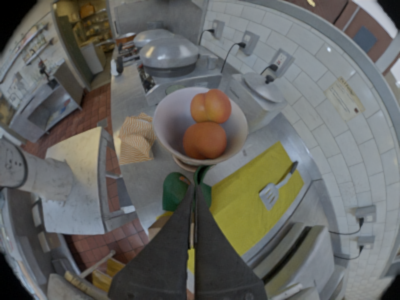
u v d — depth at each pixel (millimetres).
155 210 255
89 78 1319
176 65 280
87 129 1098
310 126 350
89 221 180
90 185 221
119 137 299
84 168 232
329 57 151
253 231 275
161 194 275
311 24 117
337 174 283
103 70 1672
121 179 740
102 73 1621
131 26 604
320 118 296
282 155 414
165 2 488
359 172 182
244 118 209
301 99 336
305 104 331
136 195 258
